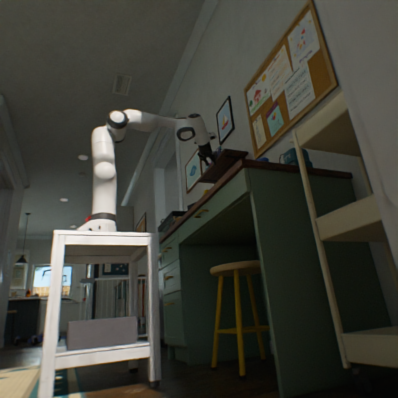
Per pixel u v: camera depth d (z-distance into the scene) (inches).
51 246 384.38
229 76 97.67
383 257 44.79
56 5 111.14
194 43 128.80
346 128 38.39
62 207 298.01
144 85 152.49
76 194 271.38
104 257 62.53
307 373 35.26
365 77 15.70
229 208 48.37
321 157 57.74
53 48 128.05
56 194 267.86
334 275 42.06
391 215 14.15
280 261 39.54
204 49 120.64
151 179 196.44
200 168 114.43
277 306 36.98
